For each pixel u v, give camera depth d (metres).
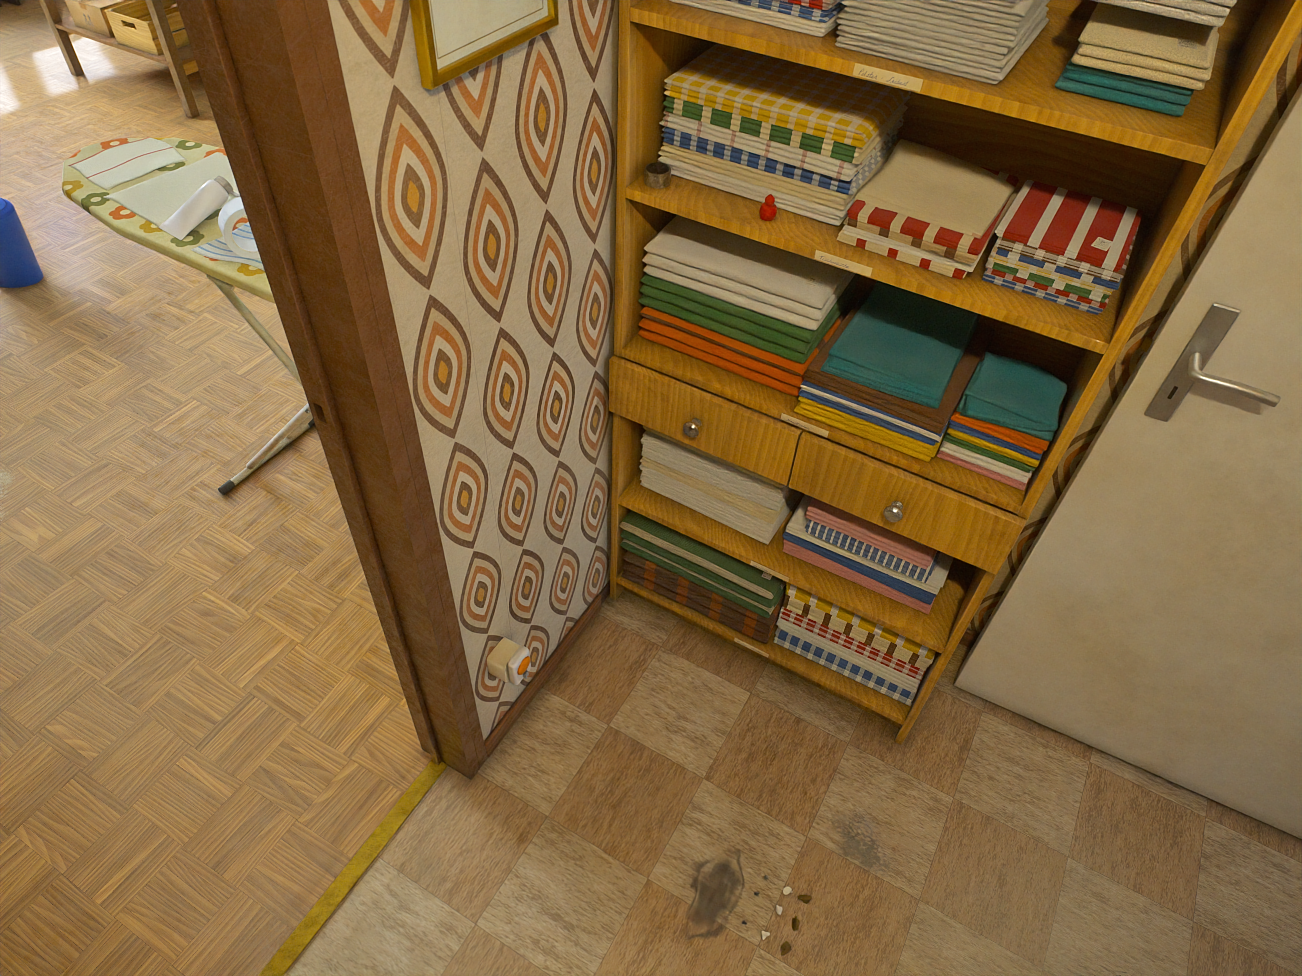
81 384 2.729
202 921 1.671
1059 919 1.736
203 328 2.950
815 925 1.710
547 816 1.839
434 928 1.679
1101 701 1.884
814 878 1.772
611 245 1.493
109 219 1.777
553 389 1.516
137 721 1.951
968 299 1.213
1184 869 1.814
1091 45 1.012
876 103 1.293
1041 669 1.910
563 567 1.896
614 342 1.633
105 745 1.909
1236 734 1.760
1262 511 1.424
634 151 1.373
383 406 1.097
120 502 2.397
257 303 3.061
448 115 1.005
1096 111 1.014
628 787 1.890
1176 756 1.882
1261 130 1.215
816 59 1.113
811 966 1.659
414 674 1.635
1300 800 1.791
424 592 1.378
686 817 1.849
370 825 1.811
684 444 1.797
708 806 1.867
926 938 1.701
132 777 1.862
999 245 1.199
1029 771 1.953
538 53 1.107
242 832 1.791
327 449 1.234
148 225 1.766
